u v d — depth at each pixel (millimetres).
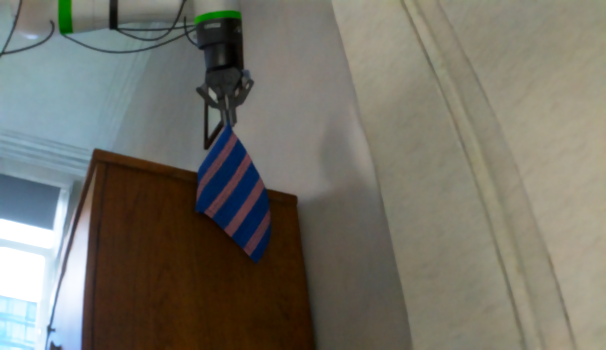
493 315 356
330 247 906
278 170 1159
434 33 510
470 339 371
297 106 1145
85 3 947
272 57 1345
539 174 351
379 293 759
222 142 955
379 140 544
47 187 4261
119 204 789
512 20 399
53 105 3923
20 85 3639
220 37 948
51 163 4340
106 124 4176
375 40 588
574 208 316
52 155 4345
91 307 667
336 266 876
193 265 808
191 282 788
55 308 1409
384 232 783
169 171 875
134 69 3621
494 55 415
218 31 946
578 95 326
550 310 323
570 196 321
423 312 428
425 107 483
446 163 442
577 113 325
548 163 345
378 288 764
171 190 865
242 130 1417
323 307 882
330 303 866
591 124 312
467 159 423
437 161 454
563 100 339
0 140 4060
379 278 768
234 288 828
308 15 1205
